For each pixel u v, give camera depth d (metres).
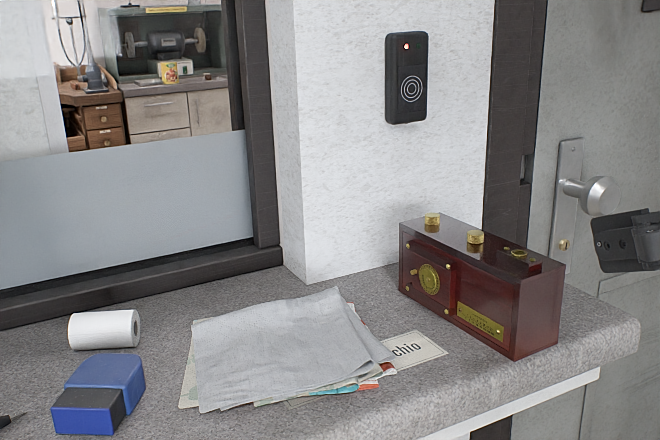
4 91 0.665
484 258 0.575
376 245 0.745
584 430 1.067
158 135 3.043
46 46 0.670
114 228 0.711
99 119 2.847
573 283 0.941
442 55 0.707
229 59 0.720
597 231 0.358
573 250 0.918
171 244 0.748
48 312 0.653
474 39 0.721
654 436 1.189
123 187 0.702
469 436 0.930
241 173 0.763
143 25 3.312
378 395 0.520
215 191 0.754
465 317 0.604
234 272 0.739
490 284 0.565
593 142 0.869
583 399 1.043
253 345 0.575
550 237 0.884
